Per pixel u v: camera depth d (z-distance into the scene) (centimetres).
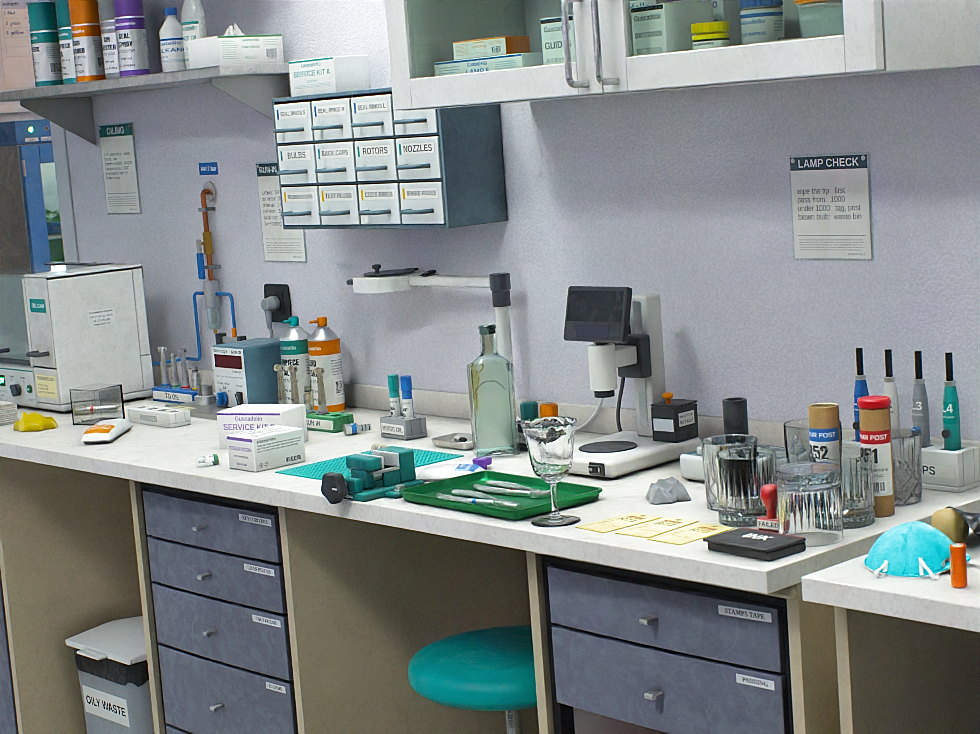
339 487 287.7
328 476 288.9
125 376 417.3
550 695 272.5
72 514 405.5
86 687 399.8
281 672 322.9
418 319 369.2
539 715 273.3
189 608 341.9
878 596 216.6
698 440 305.1
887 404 250.8
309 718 320.4
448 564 340.1
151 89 426.7
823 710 237.9
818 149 290.3
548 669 271.9
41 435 380.2
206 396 397.6
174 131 424.2
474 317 356.5
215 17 405.7
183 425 378.6
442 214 335.7
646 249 320.6
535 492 280.4
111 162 445.5
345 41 373.5
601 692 262.7
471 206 338.8
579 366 337.1
